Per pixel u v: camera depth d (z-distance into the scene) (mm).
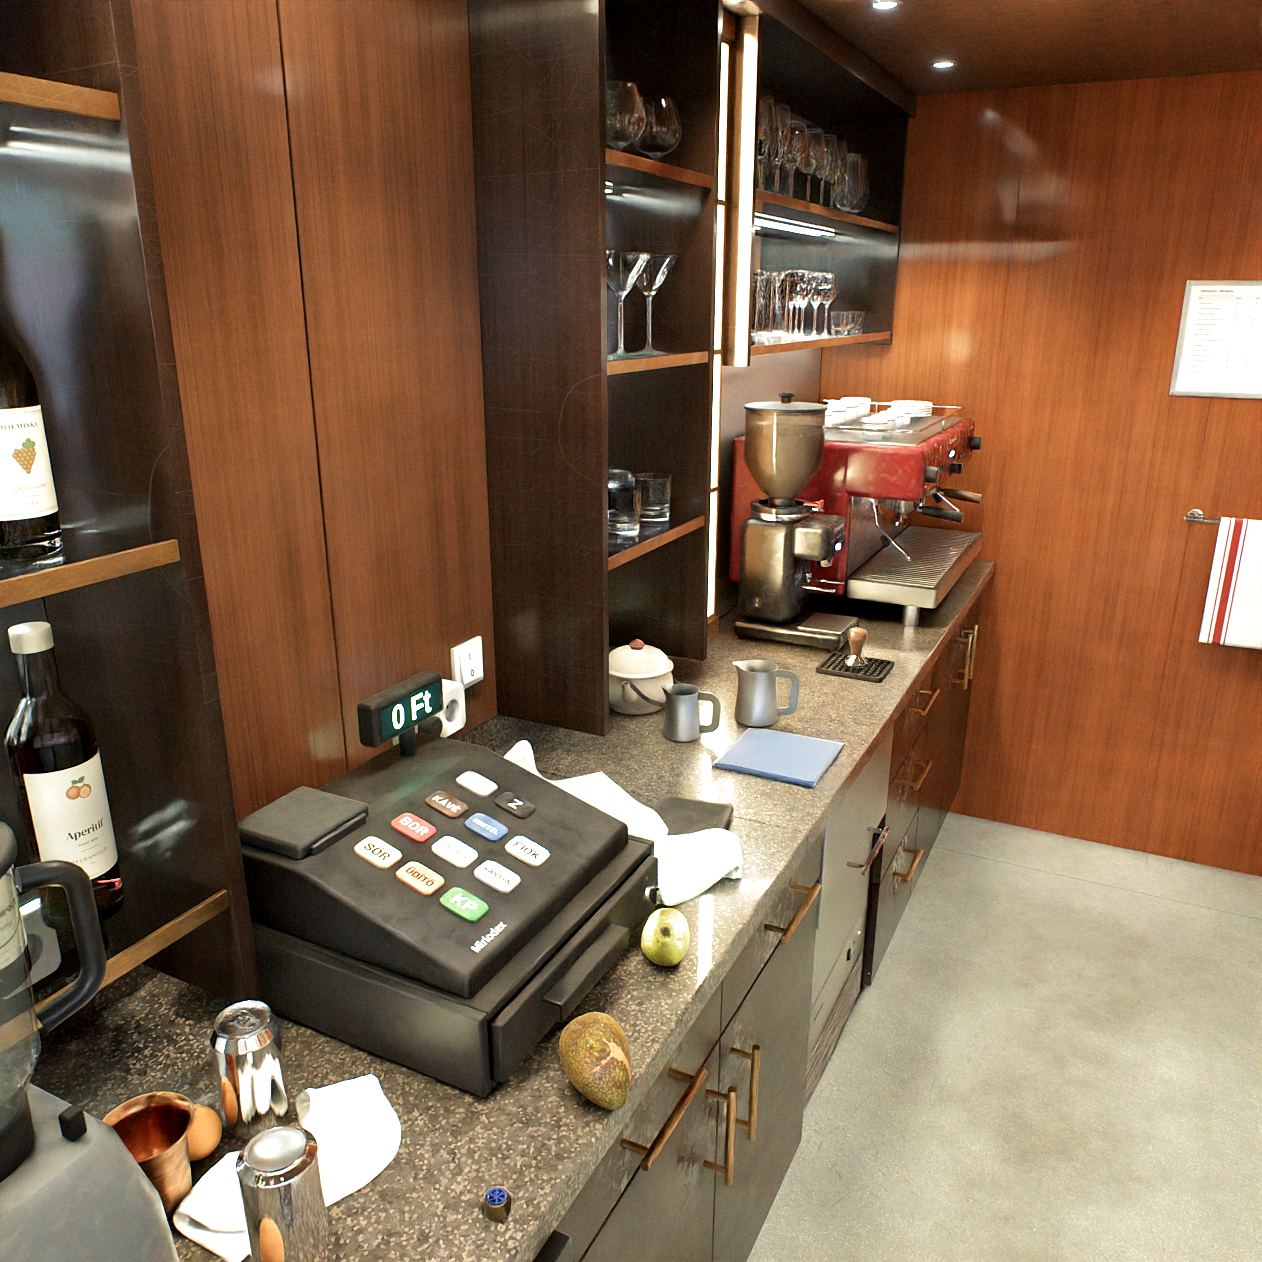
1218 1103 2286
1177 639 3111
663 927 1251
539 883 1211
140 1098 942
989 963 2779
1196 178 2764
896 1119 2247
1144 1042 2478
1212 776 3175
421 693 1398
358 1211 936
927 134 3034
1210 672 3095
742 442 2658
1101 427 3043
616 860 1328
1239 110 2679
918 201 3097
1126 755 3276
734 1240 1686
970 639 2939
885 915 2552
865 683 2236
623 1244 1219
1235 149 2707
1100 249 2915
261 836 1165
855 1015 2577
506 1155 1000
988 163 2983
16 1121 730
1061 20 2189
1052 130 2886
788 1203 2036
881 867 2404
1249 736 3095
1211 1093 2316
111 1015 1193
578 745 1924
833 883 1955
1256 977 2715
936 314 3164
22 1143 738
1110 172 2851
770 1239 1957
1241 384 2848
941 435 2700
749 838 1592
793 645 2481
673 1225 1382
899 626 2627
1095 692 3265
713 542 2255
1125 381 2981
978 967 2762
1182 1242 1945
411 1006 1073
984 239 3044
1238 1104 2283
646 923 1282
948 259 3105
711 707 2104
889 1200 2042
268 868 1149
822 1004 2137
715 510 2238
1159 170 2798
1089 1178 2091
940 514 2690
